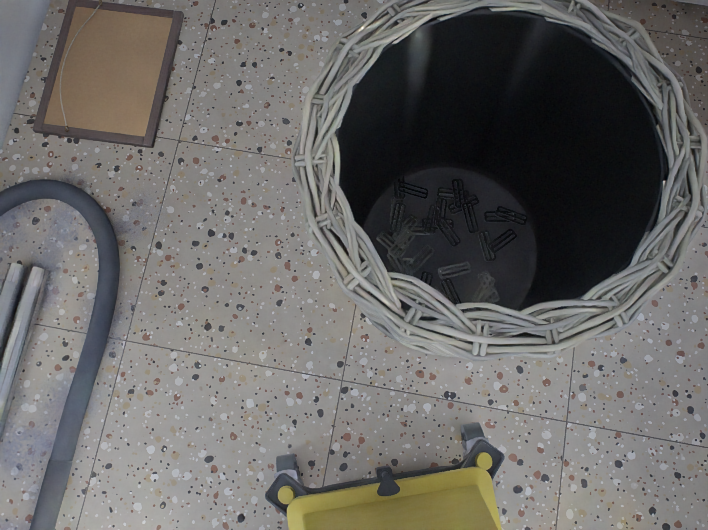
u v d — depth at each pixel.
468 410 1.139
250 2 1.340
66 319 1.188
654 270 0.727
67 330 1.184
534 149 1.066
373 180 1.126
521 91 0.964
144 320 1.186
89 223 1.201
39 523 1.069
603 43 0.801
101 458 1.129
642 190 0.808
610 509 1.097
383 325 1.108
